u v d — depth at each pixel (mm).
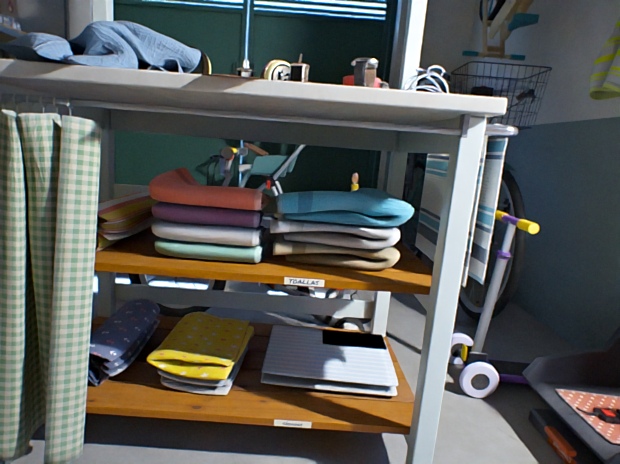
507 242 1368
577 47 1948
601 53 1434
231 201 932
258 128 1341
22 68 730
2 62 728
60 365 805
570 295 1870
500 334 1890
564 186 1967
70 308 800
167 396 1032
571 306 1858
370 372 1120
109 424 1113
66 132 757
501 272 1385
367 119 1077
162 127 1341
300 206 937
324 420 986
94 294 1995
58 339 797
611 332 1620
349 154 3567
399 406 1064
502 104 739
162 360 1055
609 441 977
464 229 833
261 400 1045
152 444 1052
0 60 727
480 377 1349
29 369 872
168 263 940
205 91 738
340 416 1006
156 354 1039
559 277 1955
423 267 1071
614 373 1229
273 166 2884
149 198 1234
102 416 1142
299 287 1779
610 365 1232
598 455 960
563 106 2020
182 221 960
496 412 1297
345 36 3385
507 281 1637
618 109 1669
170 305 1792
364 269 999
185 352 1066
